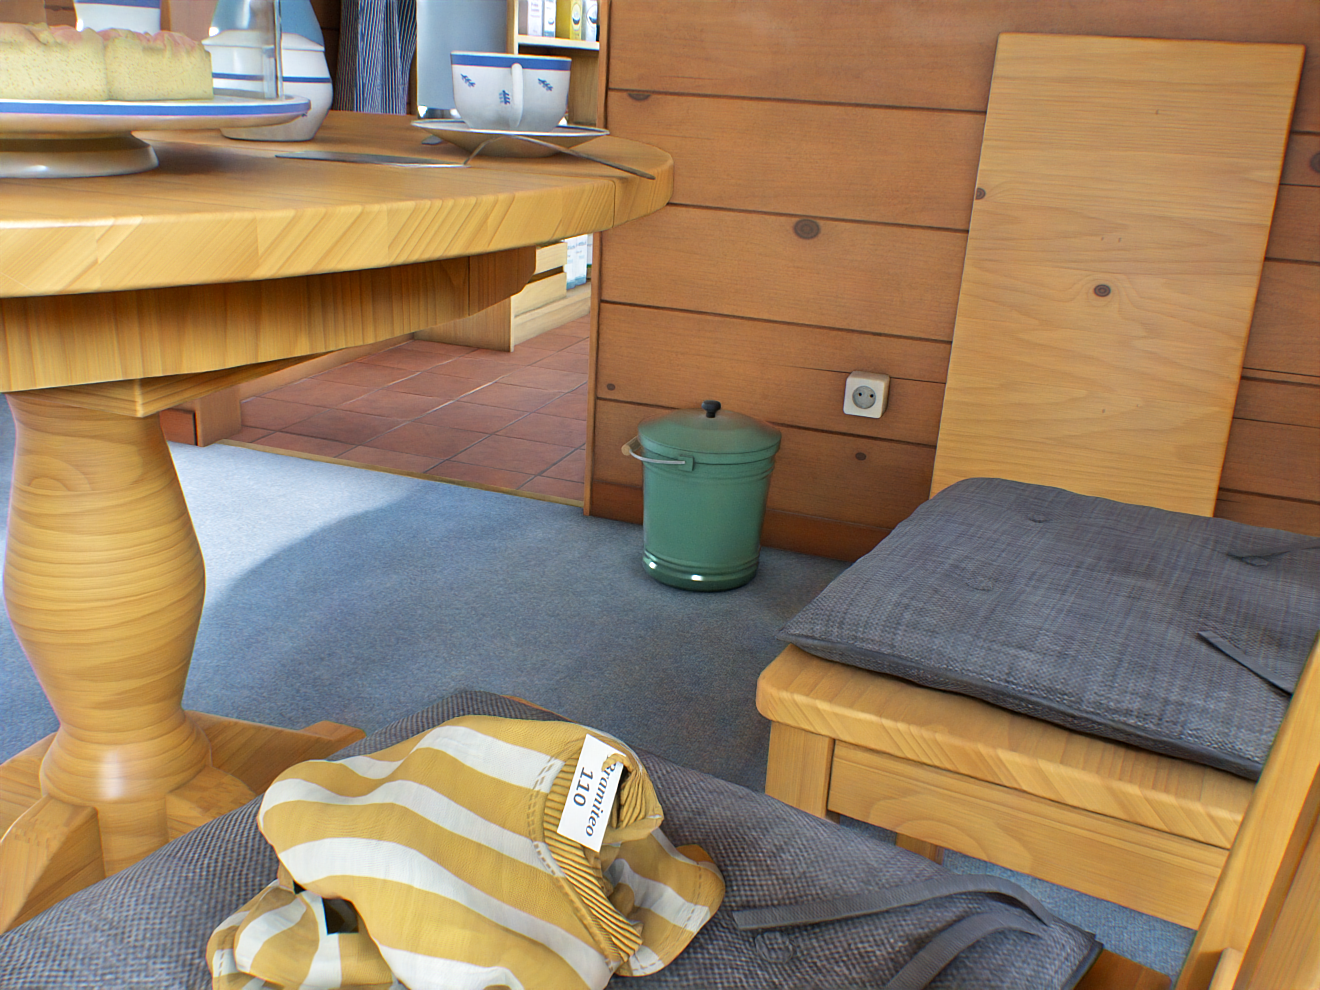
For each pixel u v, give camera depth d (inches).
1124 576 31.48
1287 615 29.68
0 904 36.29
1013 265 69.95
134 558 36.48
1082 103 67.37
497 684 63.28
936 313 75.17
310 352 26.87
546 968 14.28
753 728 60.42
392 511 86.23
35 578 35.97
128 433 36.01
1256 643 28.35
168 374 24.57
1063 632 28.00
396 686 62.53
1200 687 26.15
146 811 39.21
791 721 28.23
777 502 82.57
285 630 67.85
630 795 17.39
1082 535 34.39
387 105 123.92
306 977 15.04
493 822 15.97
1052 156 68.32
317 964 15.15
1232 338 66.85
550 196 26.32
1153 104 66.23
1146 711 25.80
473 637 68.25
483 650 66.82
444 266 30.17
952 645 27.77
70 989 16.28
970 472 72.66
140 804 39.02
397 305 28.77
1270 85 64.27
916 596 29.47
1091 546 33.46
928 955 17.35
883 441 78.80
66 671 37.09
